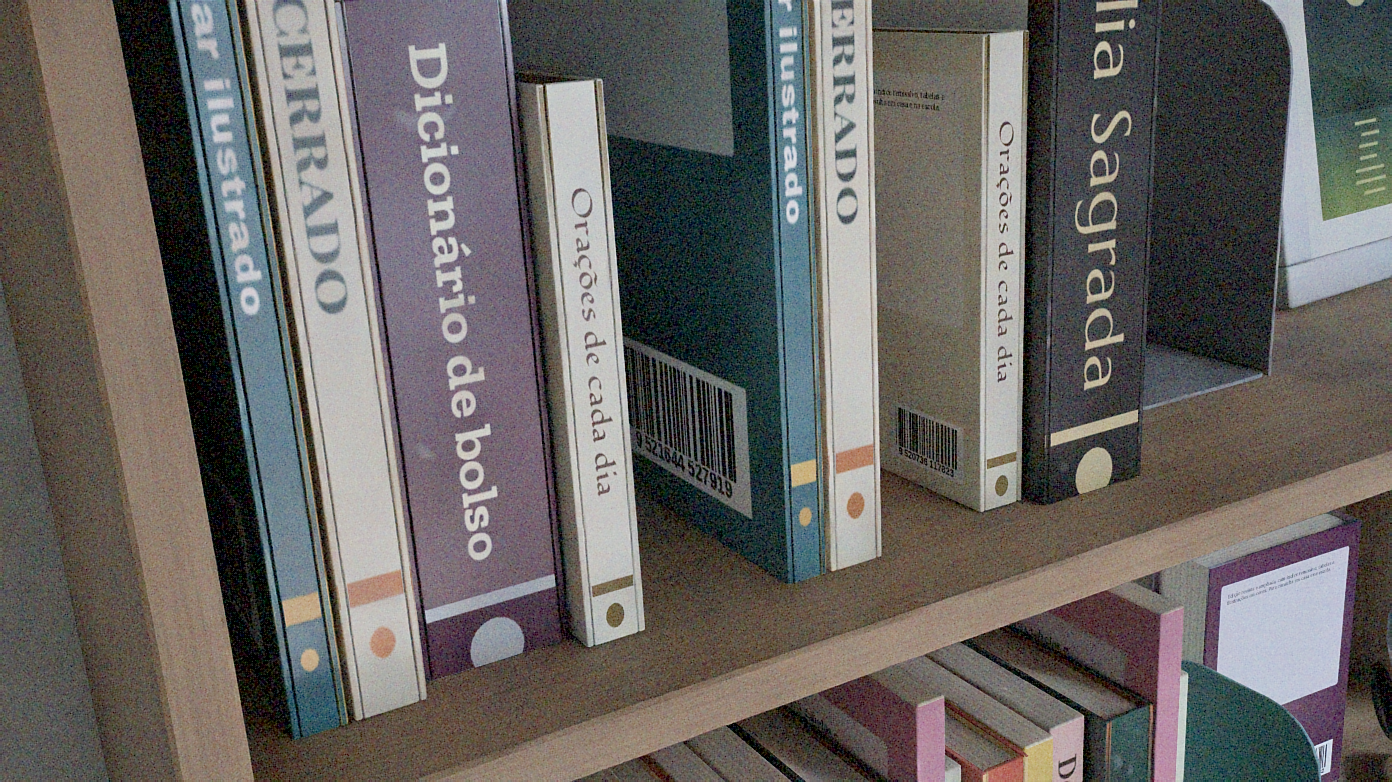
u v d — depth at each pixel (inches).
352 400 12.90
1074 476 17.98
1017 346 17.36
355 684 13.61
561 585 14.88
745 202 15.14
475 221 13.41
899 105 17.49
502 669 14.56
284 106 11.97
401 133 12.85
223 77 11.68
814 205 15.08
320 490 12.98
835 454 15.92
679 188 16.37
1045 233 16.78
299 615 13.15
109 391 10.49
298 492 12.85
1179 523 17.16
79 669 22.28
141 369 10.56
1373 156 27.19
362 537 13.27
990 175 16.48
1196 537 17.35
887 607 15.40
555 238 13.53
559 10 18.24
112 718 18.17
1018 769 18.79
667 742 13.98
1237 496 17.81
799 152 14.69
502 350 13.88
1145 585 34.46
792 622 15.18
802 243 14.99
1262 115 21.51
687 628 15.19
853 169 15.09
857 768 18.84
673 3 15.63
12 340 20.65
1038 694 20.29
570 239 13.61
